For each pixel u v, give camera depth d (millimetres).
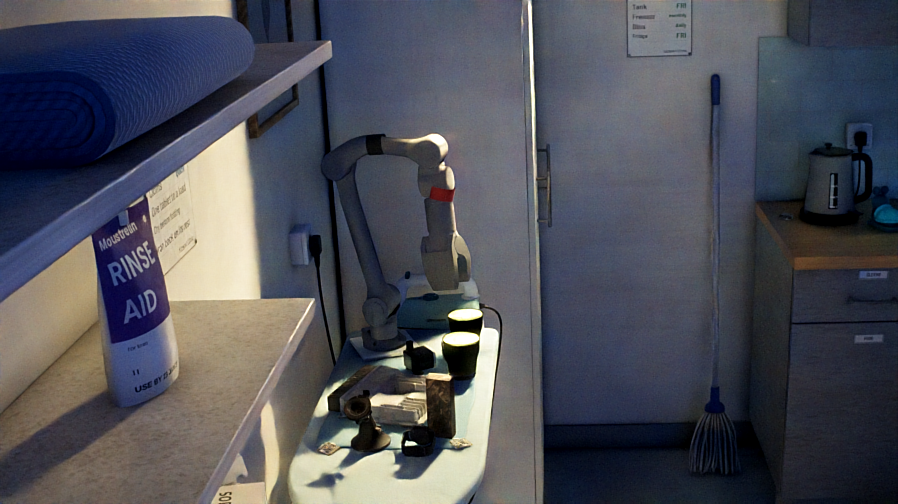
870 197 3666
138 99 752
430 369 2566
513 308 3081
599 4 3552
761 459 3880
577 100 3657
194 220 1872
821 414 3280
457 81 2894
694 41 3562
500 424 3198
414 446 2153
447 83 2898
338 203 3028
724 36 3548
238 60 1007
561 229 3803
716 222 3656
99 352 1341
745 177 3690
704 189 3715
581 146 3705
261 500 1441
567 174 3740
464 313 2656
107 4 1501
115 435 1118
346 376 2549
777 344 3406
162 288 1224
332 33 2881
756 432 3789
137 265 1185
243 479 2130
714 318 3715
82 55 746
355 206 2595
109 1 1509
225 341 1356
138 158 741
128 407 1183
